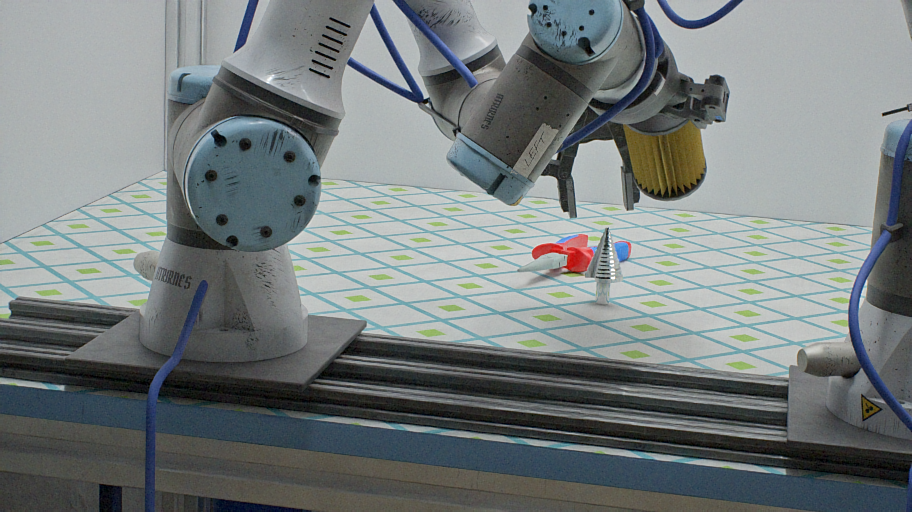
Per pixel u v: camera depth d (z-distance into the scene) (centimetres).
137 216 182.7
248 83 109.9
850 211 197.4
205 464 124.7
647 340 144.7
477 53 123.0
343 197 198.7
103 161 190.5
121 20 191.7
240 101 110.0
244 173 109.2
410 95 130.4
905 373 115.1
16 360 125.0
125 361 122.3
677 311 154.8
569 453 116.6
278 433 120.7
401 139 206.5
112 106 191.5
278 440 120.8
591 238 183.6
